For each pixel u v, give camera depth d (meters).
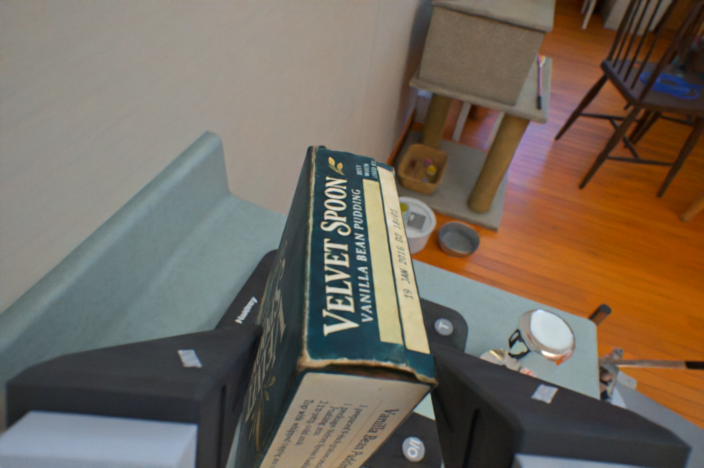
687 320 1.520
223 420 0.078
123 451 0.053
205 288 0.417
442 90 1.402
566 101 2.547
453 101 2.403
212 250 0.449
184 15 0.361
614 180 2.050
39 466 0.051
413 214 1.592
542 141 2.218
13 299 0.294
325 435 0.111
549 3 1.313
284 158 0.687
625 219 1.861
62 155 0.292
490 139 2.061
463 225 1.662
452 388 0.092
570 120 2.127
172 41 0.357
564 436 0.062
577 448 0.062
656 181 2.080
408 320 0.105
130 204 0.366
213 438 0.070
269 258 0.424
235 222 0.479
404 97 1.698
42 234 0.298
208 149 0.433
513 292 1.522
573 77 2.784
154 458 0.053
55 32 0.260
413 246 1.551
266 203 0.676
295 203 0.148
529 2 1.300
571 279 1.592
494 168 1.579
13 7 0.234
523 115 1.361
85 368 0.064
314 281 0.105
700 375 1.373
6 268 0.281
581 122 2.395
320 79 0.724
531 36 1.220
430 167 1.844
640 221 1.862
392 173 0.156
